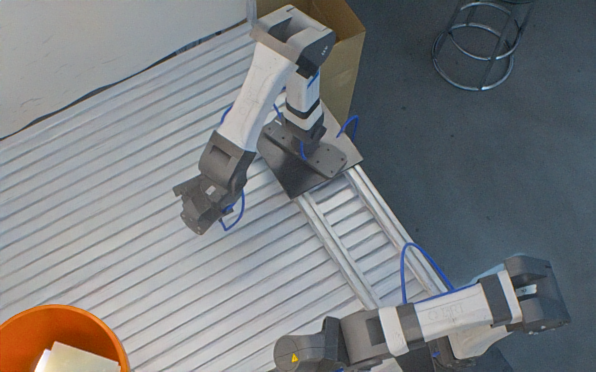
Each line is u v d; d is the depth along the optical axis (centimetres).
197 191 101.6
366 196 129.0
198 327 123.7
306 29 90.5
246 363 121.3
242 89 93.0
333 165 129.6
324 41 92.1
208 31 145.2
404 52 252.0
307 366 82.9
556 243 224.6
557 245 224.3
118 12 124.9
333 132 133.3
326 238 126.1
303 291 127.1
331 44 95.3
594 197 230.2
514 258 75.4
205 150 98.1
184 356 121.9
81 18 121.9
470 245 224.8
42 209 132.5
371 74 248.8
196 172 134.8
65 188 135.0
